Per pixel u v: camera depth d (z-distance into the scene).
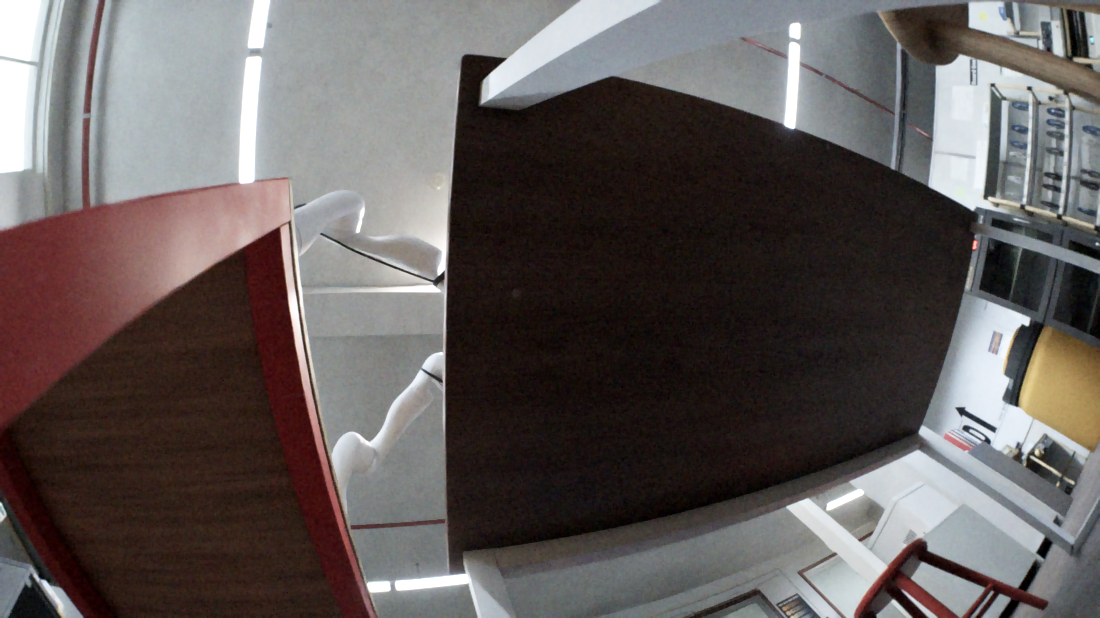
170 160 1.980
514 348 0.621
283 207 0.328
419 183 2.523
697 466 0.820
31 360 0.059
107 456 0.352
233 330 0.368
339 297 2.442
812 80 3.067
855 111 3.310
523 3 2.310
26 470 0.311
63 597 1.379
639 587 4.487
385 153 2.403
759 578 4.976
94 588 0.384
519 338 0.618
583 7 0.220
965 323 4.553
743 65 2.852
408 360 2.861
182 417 0.374
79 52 1.477
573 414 0.687
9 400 0.050
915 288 0.905
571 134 0.545
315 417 0.409
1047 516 1.634
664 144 0.586
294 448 0.387
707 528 0.826
